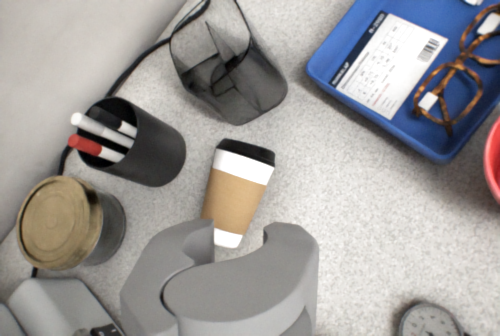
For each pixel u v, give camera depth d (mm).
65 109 572
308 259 184
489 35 429
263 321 146
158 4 580
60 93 552
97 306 507
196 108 550
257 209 489
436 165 432
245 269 175
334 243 450
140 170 479
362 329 422
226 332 141
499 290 389
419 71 455
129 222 546
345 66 486
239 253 485
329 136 479
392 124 453
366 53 481
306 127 491
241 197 443
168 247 194
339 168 467
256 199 454
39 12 473
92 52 550
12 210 608
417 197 432
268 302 152
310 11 524
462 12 454
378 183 448
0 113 510
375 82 470
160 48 594
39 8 470
